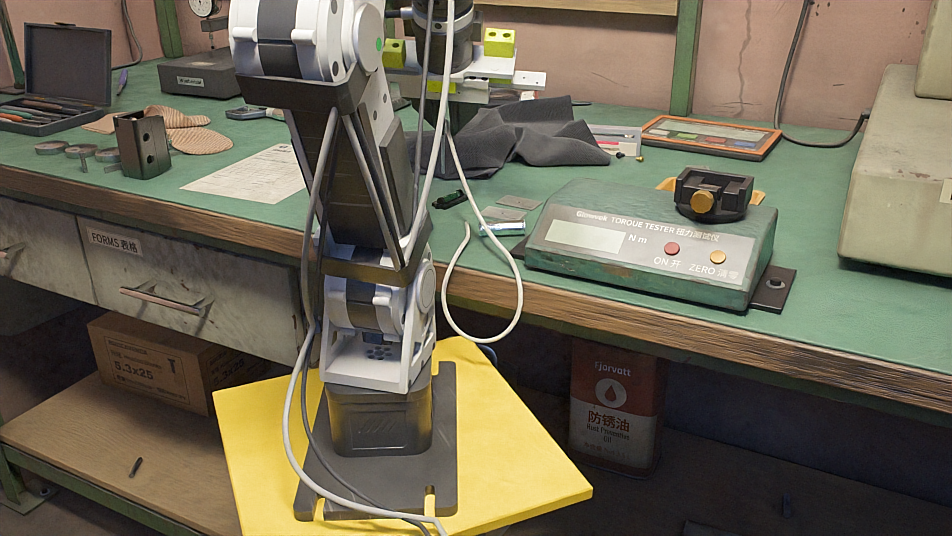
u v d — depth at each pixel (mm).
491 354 1236
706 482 1423
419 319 647
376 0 497
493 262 809
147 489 1421
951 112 895
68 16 1753
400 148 570
